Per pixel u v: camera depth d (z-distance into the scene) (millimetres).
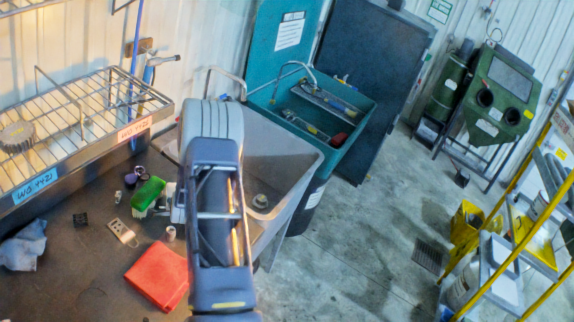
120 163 1199
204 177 446
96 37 905
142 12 1030
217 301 366
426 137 4259
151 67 1087
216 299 366
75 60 871
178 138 494
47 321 677
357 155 2969
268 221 1266
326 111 2430
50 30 735
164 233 1035
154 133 1434
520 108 3288
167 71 1316
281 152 1766
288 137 1716
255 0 1633
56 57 799
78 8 787
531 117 3250
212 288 375
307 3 2001
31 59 719
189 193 431
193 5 1237
